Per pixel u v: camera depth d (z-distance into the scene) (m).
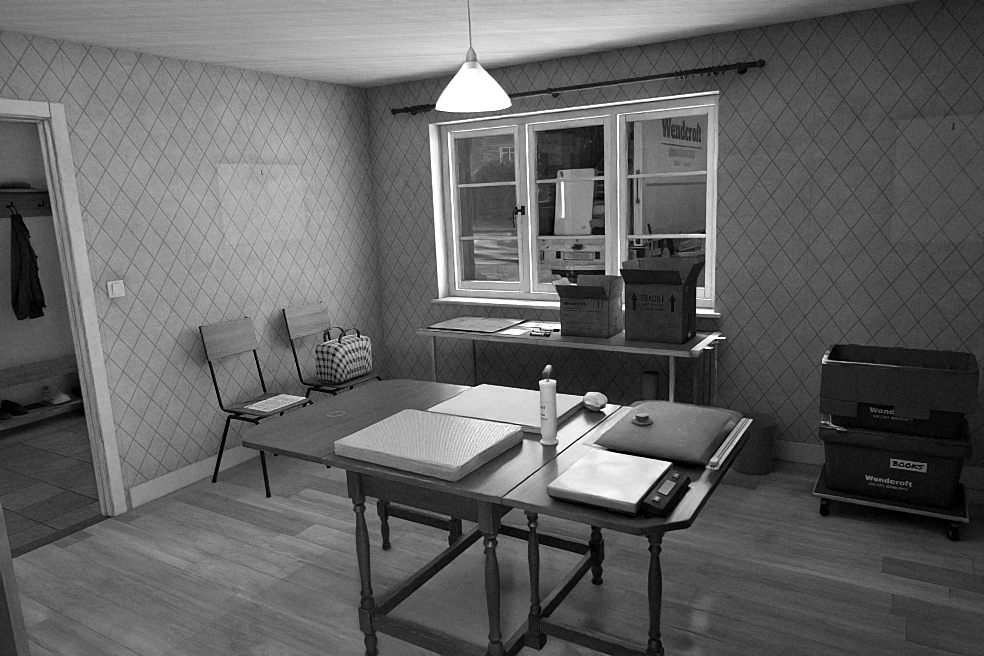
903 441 3.096
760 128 3.773
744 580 2.832
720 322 4.083
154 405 3.851
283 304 4.589
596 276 4.237
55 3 2.738
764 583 2.807
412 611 2.721
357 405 2.895
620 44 3.973
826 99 3.584
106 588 2.990
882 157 3.504
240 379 4.334
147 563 3.185
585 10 3.193
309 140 4.688
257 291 4.401
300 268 4.694
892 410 3.127
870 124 3.504
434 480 2.087
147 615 2.776
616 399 4.530
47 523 3.646
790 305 3.863
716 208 3.973
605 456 2.106
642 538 3.208
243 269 4.298
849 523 3.263
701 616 2.608
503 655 2.157
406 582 2.623
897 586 2.746
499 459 2.230
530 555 2.225
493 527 2.051
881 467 3.192
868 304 3.661
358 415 2.758
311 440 2.491
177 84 3.843
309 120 4.677
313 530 3.431
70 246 3.415
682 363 4.251
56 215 3.392
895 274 3.570
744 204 3.889
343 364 4.395
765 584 2.798
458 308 5.056
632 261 3.979
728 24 3.602
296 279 4.671
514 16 3.242
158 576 3.067
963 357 3.234
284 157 4.515
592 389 4.608
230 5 2.865
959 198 3.370
